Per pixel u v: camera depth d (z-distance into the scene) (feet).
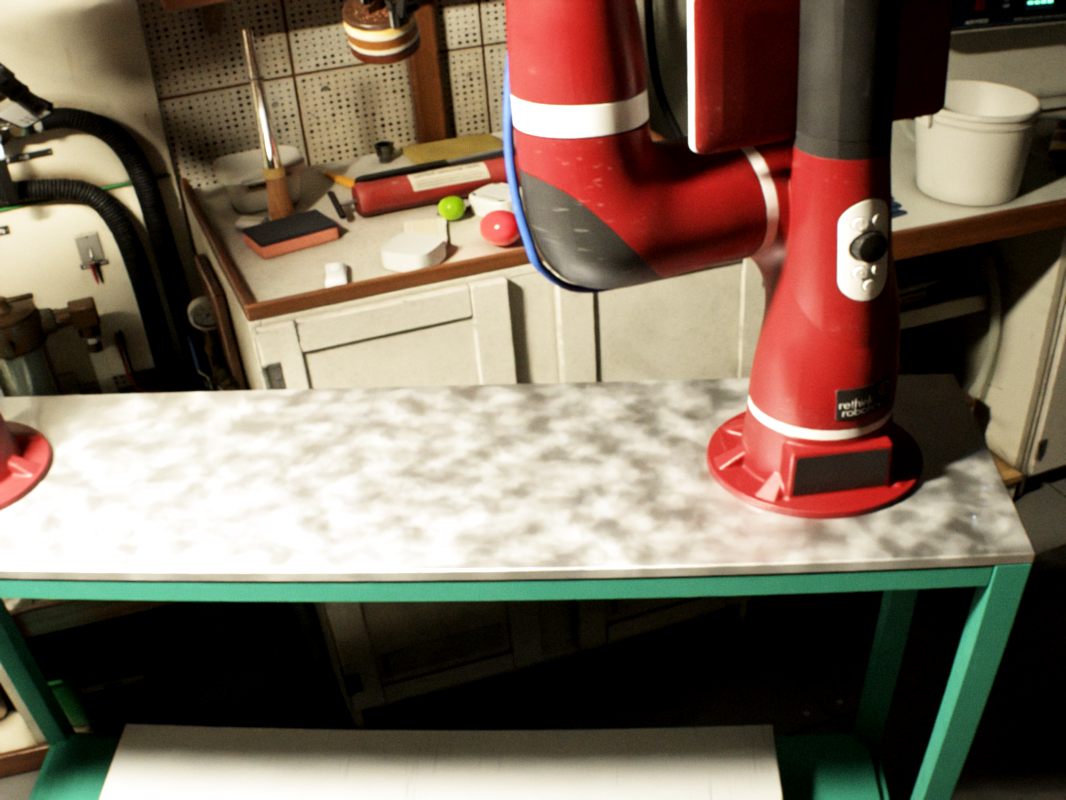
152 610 7.163
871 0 2.999
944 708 4.276
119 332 6.799
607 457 4.225
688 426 4.360
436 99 6.591
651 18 6.567
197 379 6.918
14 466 4.227
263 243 5.454
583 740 5.642
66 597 3.923
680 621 7.367
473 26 6.506
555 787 5.402
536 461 4.226
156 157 6.274
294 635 7.300
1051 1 7.149
